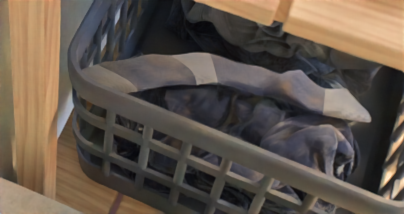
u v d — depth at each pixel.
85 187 0.888
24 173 0.791
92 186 0.888
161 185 0.847
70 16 0.853
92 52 0.815
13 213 0.710
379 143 0.916
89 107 0.948
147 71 0.798
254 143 0.783
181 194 0.840
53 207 0.714
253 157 0.687
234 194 0.798
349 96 0.794
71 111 0.946
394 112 0.914
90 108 0.897
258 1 0.486
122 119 0.848
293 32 0.489
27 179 0.799
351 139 0.773
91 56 0.814
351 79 0.936
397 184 0.799
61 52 0.870
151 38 1.005
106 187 0.888
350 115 0.756
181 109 0.816
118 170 0.896
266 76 0.818
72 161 0.906
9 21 0.609
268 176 0.701
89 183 0.890
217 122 0.810
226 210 0.787
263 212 0.849
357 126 0.934
